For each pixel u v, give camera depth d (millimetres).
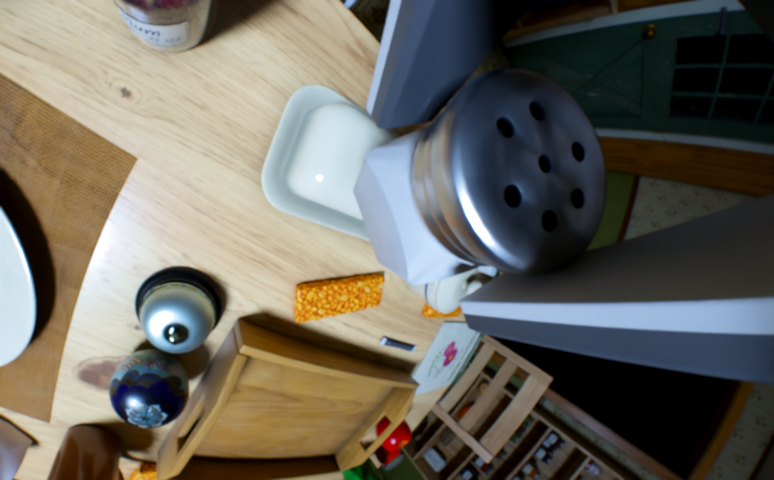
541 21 763
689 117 621
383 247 95
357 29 195
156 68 143
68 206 141
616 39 697
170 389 170
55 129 122
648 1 430
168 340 170
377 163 67
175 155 170
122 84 136
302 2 167
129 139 151
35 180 123
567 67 1081
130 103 143
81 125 131
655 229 1034
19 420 150
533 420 1171
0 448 121
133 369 162
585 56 928
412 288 310
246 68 171
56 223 139
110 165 150
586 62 954
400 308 346
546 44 1055
